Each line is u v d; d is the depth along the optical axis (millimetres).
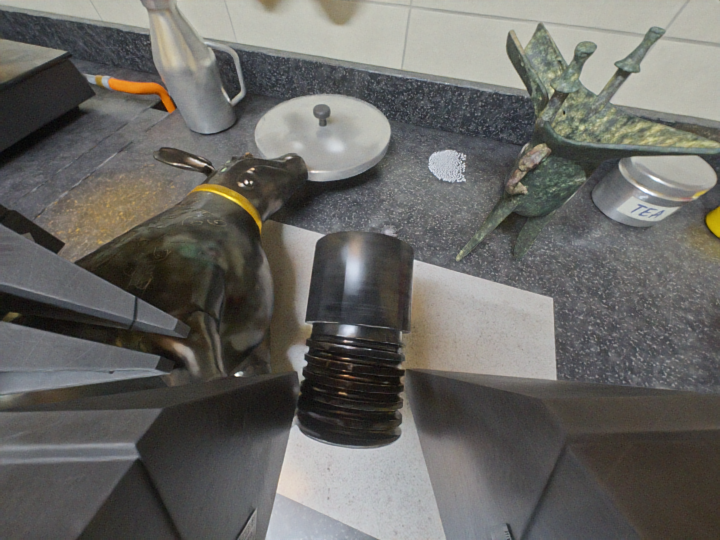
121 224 340
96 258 155
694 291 297
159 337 126
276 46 446
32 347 84
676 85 333
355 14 378
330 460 213
